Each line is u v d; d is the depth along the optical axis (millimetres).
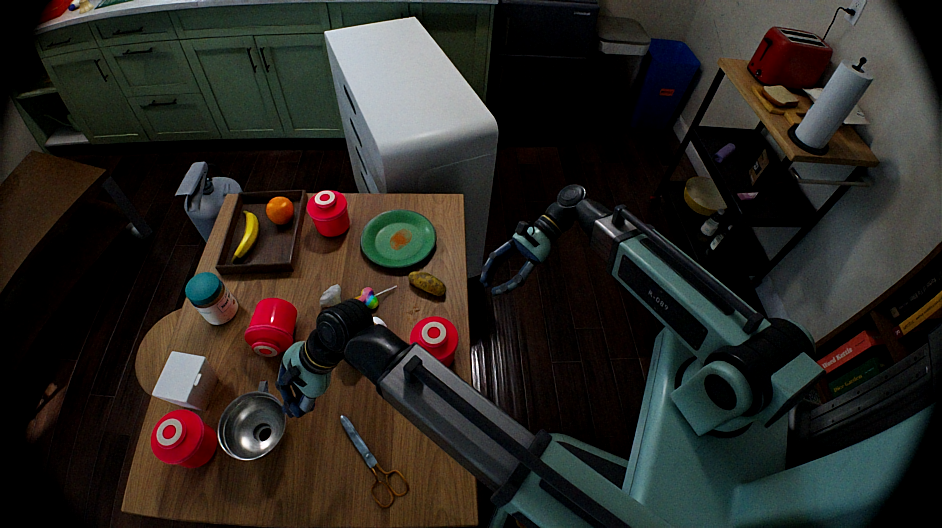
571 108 2380
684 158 2618
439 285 1024
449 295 1045
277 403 808
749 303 1980
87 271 1701
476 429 483
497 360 1744
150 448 780
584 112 2648
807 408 674
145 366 1176
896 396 487
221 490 749
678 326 672
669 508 586
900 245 1269
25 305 1558
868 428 551
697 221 2099
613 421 1615
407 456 816
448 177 1361
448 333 865
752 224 1608
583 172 2478
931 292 989
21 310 1541
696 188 2195
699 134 1952
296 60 2008
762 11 1903
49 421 1429
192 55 1924
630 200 2359
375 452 817
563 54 2137
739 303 594
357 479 784
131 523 1266
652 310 723
